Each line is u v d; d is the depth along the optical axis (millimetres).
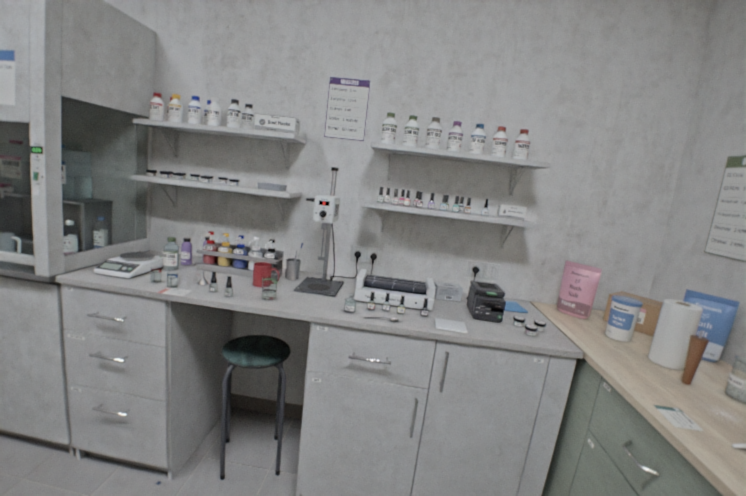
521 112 1795
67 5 1348
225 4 1824
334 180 1748
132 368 1515
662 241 1836
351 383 1440
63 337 1553
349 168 1912
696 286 1582
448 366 1394
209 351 1860
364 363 1421
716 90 1581
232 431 1993
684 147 1751
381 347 1403
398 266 1977
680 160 1766
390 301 1591
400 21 1771
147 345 1490
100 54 1542
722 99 1543
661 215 1818
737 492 689
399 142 1869
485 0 1722
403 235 1947
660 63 1700
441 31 1763
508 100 1790
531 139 1812
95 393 1555
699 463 783
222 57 1870
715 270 1491
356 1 1772
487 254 1926
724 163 1504
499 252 1919
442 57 1783
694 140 1690
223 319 1981
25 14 1271
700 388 1131
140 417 1554
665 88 1717
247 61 1863
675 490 849
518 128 1808
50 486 1491
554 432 1404
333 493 1535
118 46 1633
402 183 1902
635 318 1464
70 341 1521
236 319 2110
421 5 1750
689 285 1623
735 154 1452
